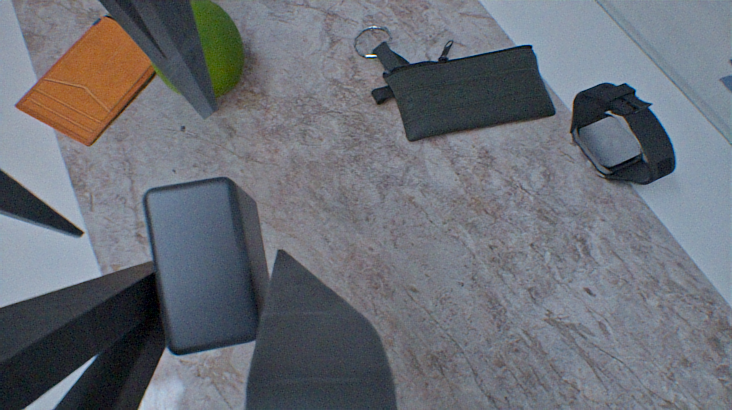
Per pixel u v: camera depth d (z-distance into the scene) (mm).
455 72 407
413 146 392
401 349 329
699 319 342
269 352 81
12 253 351
